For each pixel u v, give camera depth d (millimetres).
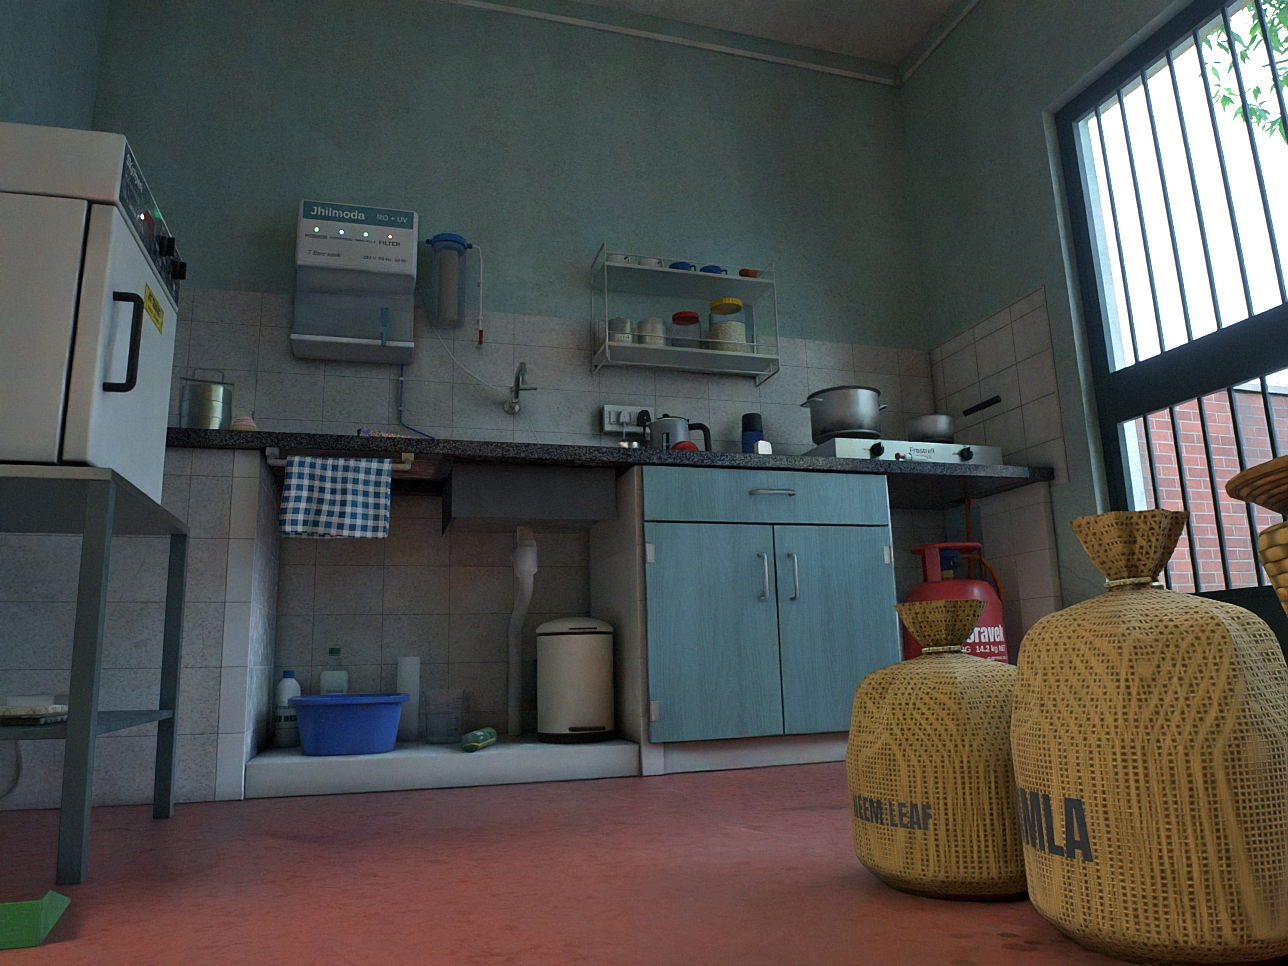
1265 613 2131
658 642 2282
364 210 2687
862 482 2557
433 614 2687
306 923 997
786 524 2502
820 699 2385
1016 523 2876
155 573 1983
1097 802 792
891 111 3637
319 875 1231
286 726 2368
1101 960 799
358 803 1882
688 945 896
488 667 2704
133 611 1954
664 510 2359
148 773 1900
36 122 2249
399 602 2664
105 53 2730
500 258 2992
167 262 1775
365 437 2154
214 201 2744
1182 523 893
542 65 3189
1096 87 2691
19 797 1817
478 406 2856
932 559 2736
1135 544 889
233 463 2082
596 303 3065
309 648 2563
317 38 2952
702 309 3184
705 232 3252
